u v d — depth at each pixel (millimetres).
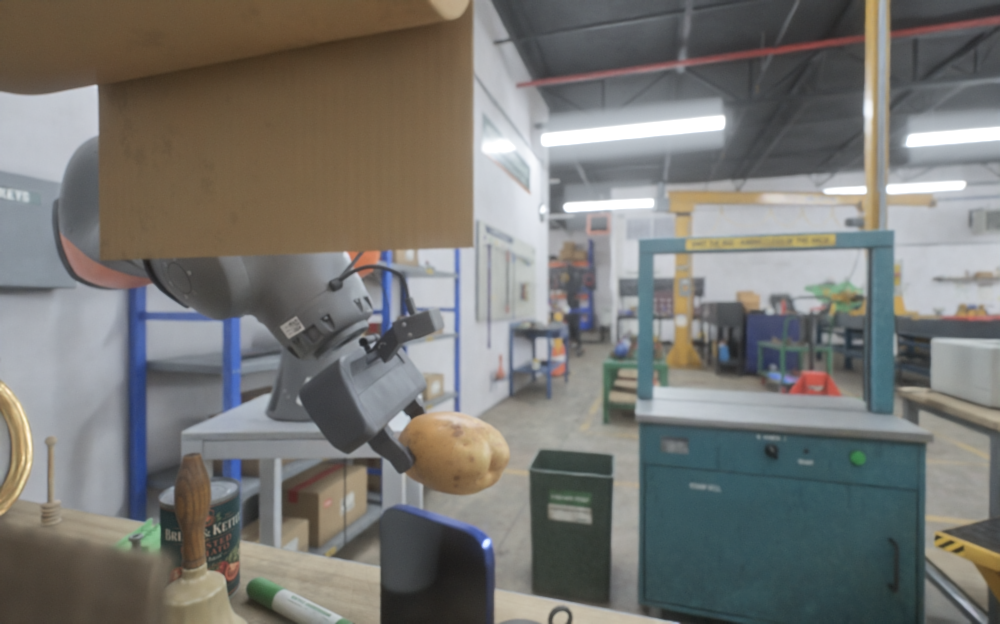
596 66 6798
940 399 1716
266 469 1254
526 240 7010
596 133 6954
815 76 7177
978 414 1484
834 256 12550
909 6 5425
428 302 3896
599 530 1894
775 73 7025
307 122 304
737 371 8443
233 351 1519
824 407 1815
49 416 1432
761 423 1595
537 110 7660
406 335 482
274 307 462
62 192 668
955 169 11723
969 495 2992
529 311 7014
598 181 13406
